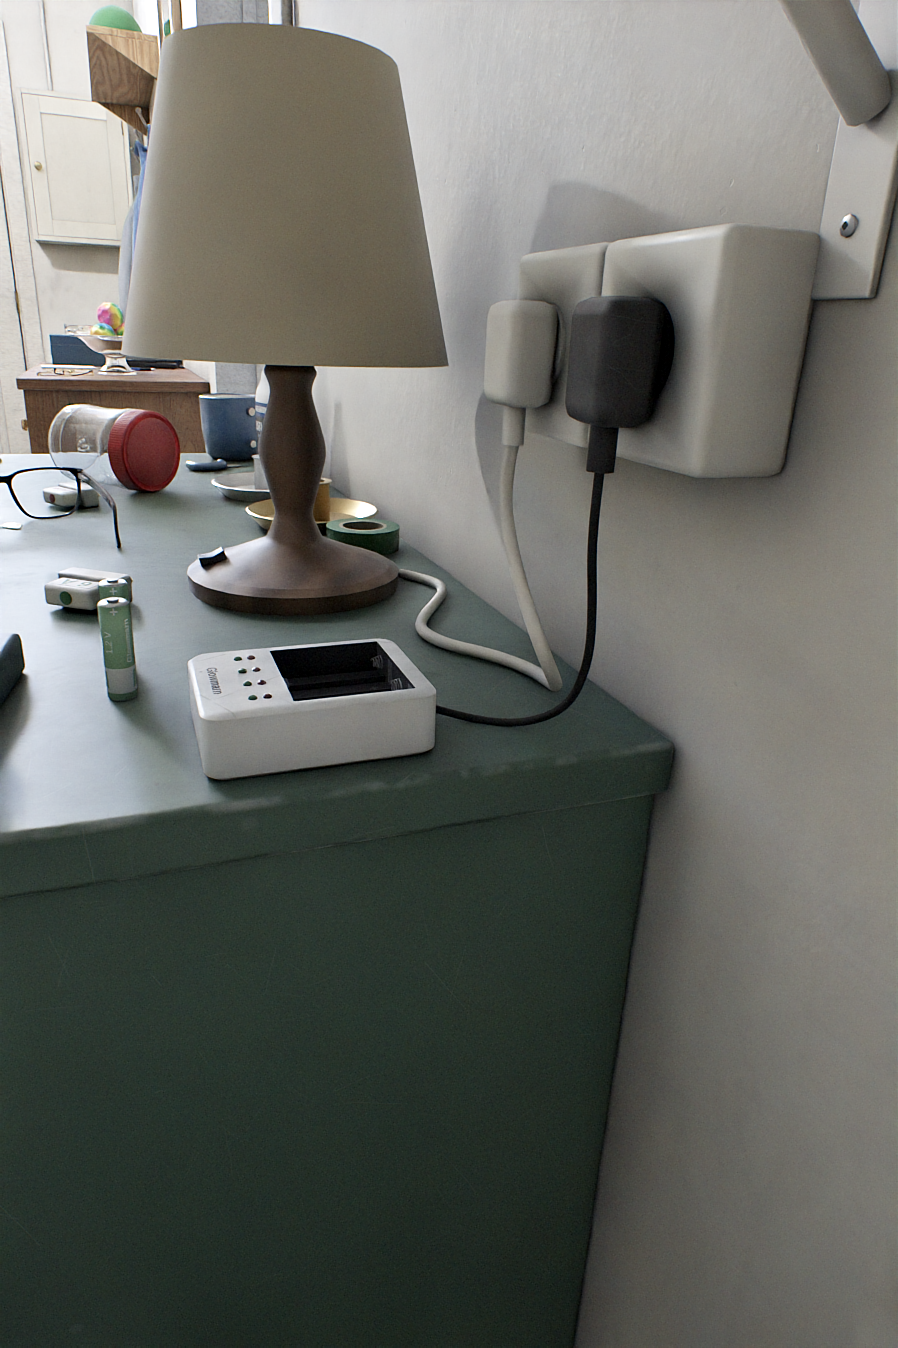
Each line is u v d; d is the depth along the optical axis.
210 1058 0.387
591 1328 0.555
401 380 0.746
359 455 0.901
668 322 0.313
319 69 0.451
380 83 0.476
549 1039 0.461
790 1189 0.358
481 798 0.373
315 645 0.415
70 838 0.315
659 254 0.316
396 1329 0.505
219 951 0.369
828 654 0.311
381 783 0.354
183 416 2.266
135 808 0.327
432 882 0.395
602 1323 0.539
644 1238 0.478
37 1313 0.406
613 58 0.404
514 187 0.512
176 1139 0.397
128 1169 0.394
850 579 0.299
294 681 0.412
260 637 0.512
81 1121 0.375
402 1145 0.451
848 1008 0.318
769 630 0.339
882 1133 0.308
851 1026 0.317
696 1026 0.412
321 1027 0.403
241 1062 0.394
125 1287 0.419
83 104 3.841
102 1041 0.364
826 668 0.313
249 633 0.518
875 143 0.269
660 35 0.370
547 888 0.421
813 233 0.292
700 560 0.377
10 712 0.401
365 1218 0.461
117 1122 0.382
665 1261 0.459
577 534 0.478
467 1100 0.456
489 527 0.593
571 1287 0.553
